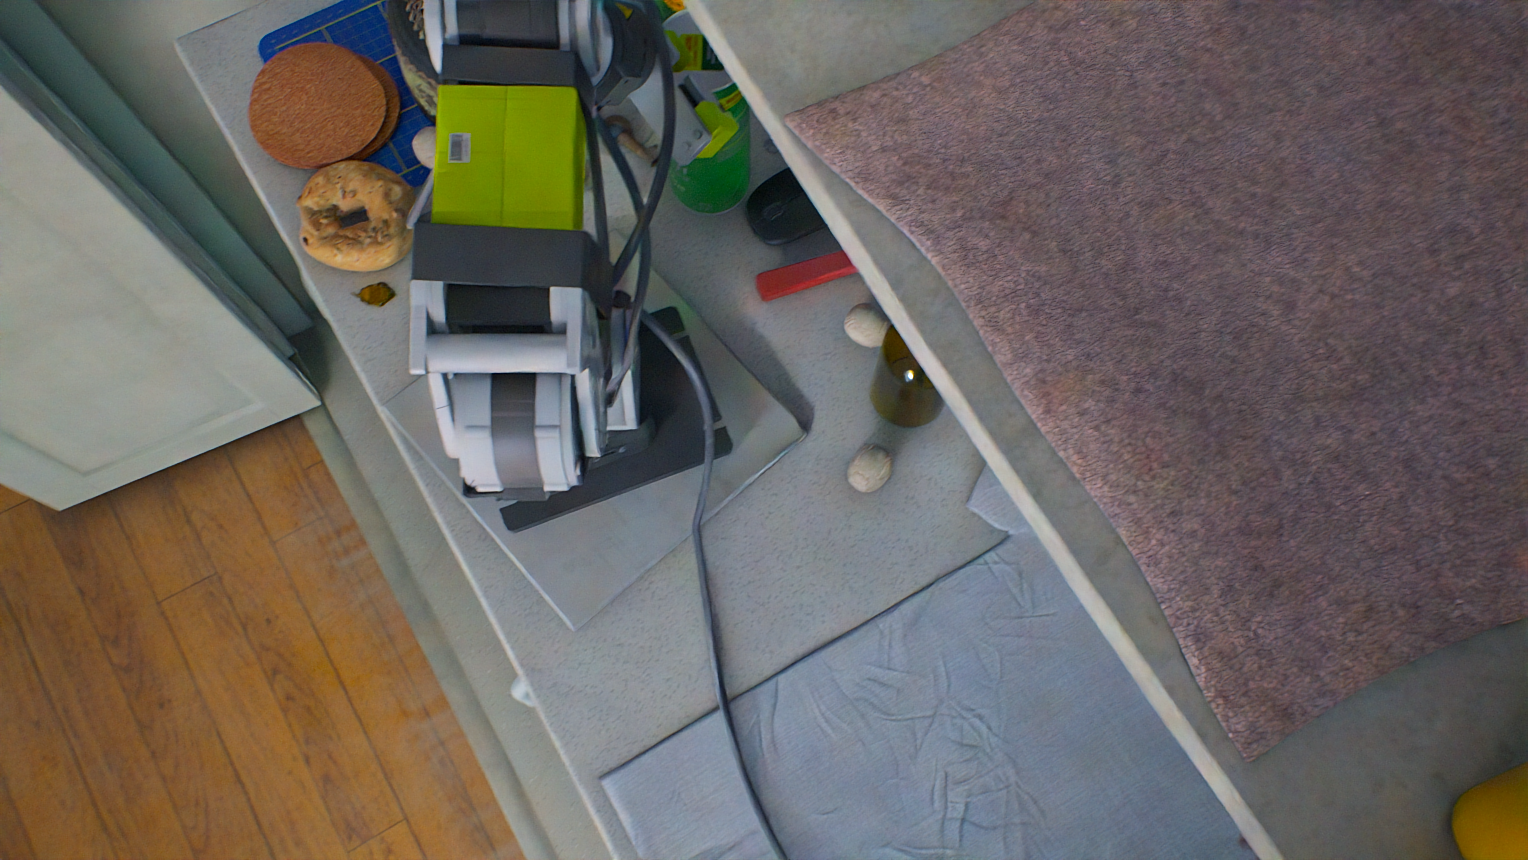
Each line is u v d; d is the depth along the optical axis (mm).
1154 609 479
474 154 623
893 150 529
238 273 1767
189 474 1910
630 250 664
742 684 936
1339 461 491
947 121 533
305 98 1049
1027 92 537
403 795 1776
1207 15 547
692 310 1013
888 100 536
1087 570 483
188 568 1869
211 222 1646
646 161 1055
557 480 656
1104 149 530
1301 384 500
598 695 934
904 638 942
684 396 981
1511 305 509
